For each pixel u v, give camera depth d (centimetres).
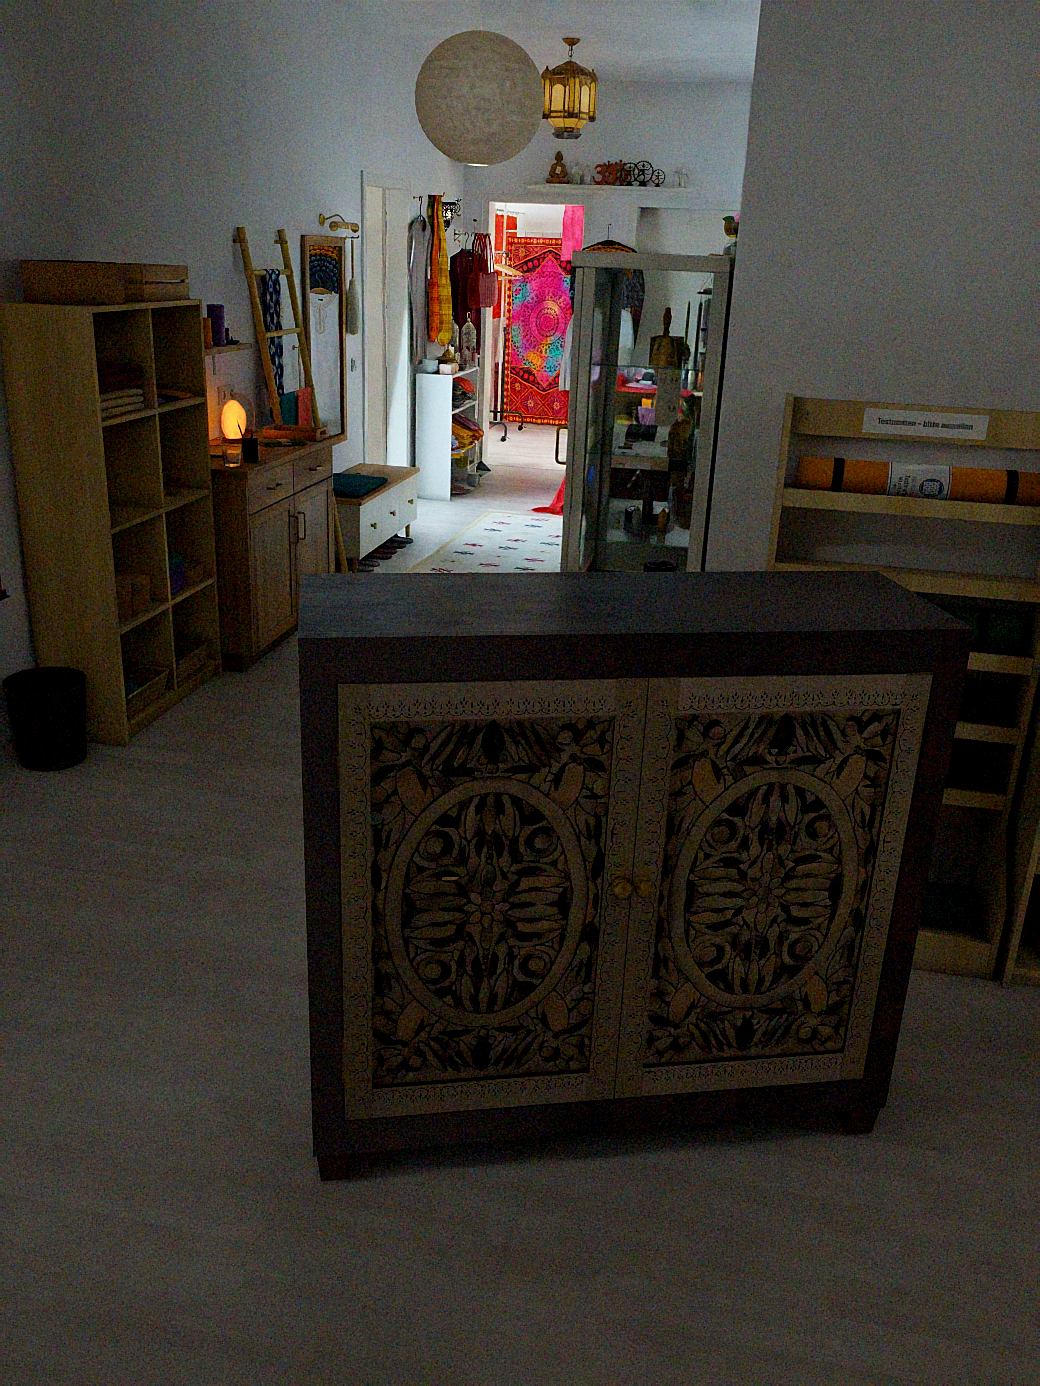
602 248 905.3
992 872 312.9
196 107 495.8
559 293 1194.3
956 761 310.2
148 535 439.1
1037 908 306.4
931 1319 208.6
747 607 217.9
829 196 284.2
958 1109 260.9
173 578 454.2
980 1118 258.4
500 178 909.9
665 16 626.3
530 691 201.1
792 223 287.9
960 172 276.8
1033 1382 197.6
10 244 385.8
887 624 211.1
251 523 481.3
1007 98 269.8
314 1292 208.9
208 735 439.5
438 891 213.8
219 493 475.5
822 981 235.4
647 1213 229.1
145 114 457.5
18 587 410.3
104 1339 198.4
